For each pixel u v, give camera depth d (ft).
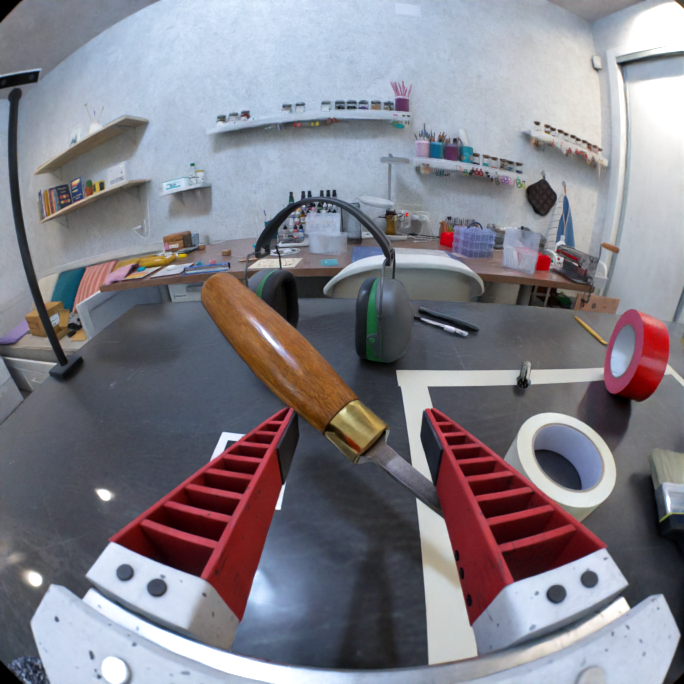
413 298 2.711
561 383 1.068
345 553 0.551
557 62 2.765
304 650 0.334
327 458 0.811
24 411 0.784
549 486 0.533
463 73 3.377
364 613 0.416
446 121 3.968
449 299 2.789
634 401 0.891
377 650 0.336
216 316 0.482
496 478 0.226
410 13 2.704
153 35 2.512
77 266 5.167
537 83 3.196
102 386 1.040
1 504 0.354
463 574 0.176
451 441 0.314
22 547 0.288
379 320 1.038
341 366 1.228
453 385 1.101
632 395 0.812
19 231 0.677
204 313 1.738
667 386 0.931
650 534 0.373
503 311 1.752
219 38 2.914
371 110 3.715
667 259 2.771
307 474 0.758
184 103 3.648
